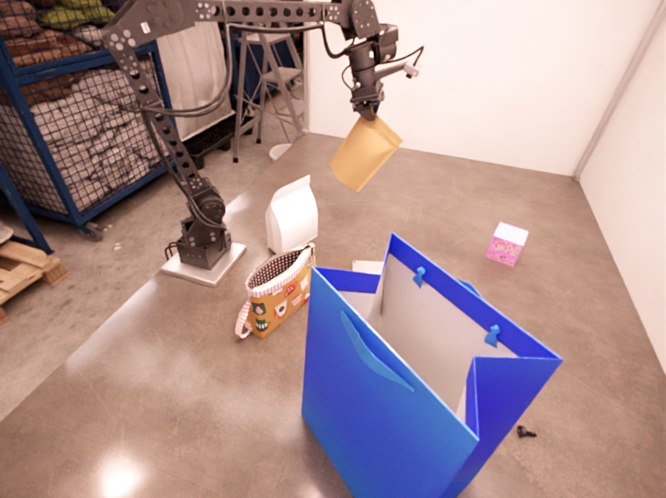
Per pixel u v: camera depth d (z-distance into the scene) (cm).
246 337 77.0
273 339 76.9
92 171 211.8
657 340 78.9
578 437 63.6
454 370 50.4
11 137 184.8
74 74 187.0
